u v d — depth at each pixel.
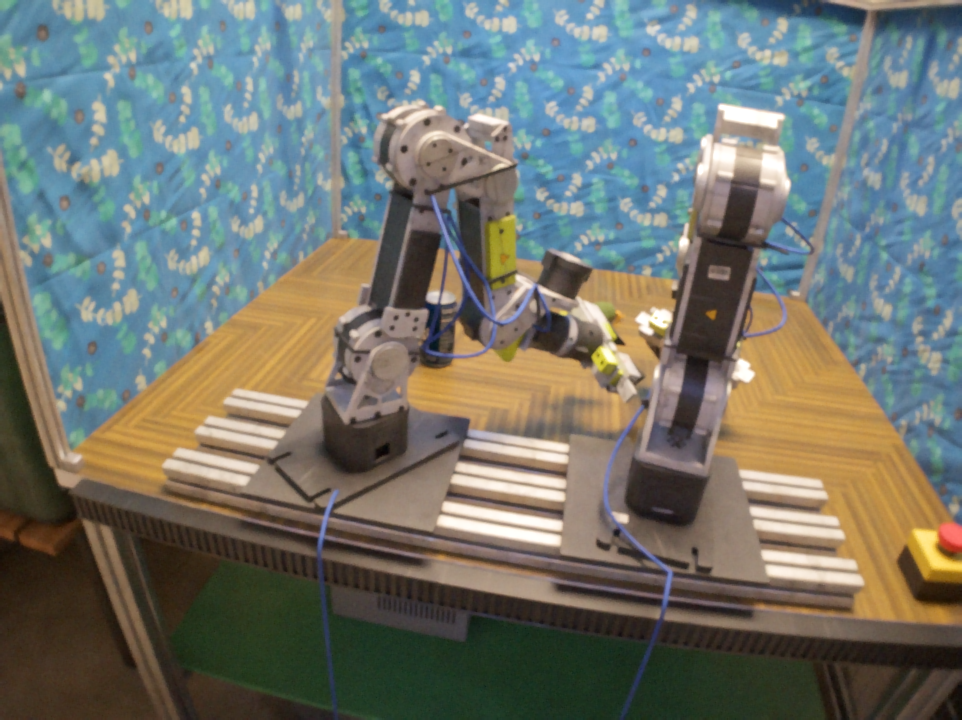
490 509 0.764
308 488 0.701
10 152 0.626
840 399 1.080
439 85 1.464
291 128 1.324
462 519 0.709
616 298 1.427
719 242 0.625
